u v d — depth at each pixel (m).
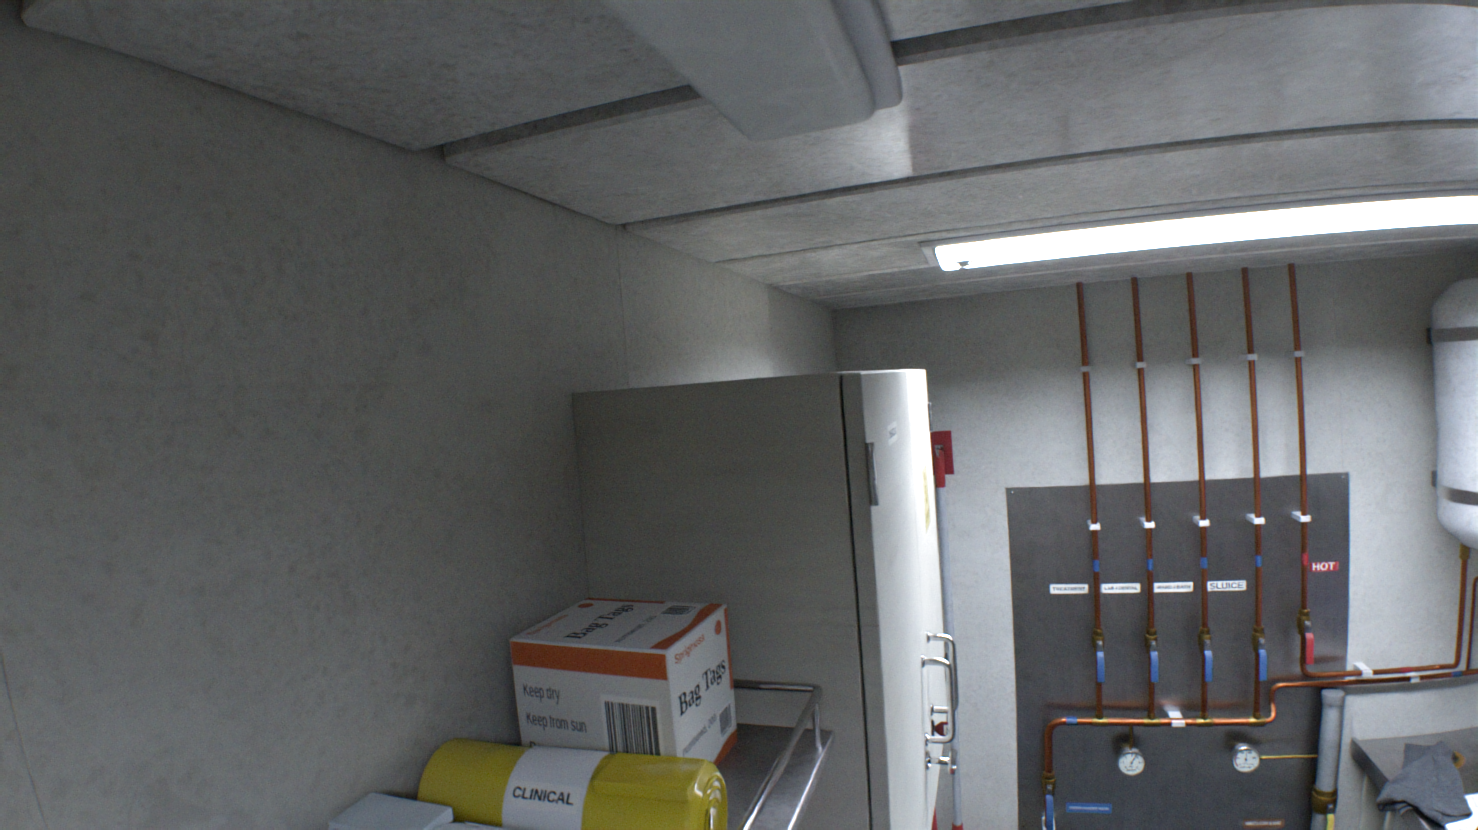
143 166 0.339
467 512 0.568
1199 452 1.708
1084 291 1.829
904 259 1.228
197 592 0.357
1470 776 1.325
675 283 0.993
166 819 0.322
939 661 0.943
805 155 0.618
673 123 0.519
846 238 1.003
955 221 0.942
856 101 0.396
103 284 0.319
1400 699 1.609
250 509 0.392
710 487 0.680
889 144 0.604
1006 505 1.917
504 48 0.382
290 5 0.310
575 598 0.706
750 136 0.440
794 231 0.929
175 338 0.355
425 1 0.325
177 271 0.357
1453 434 1.378
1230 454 1.734
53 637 0.285
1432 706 1.579
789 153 0.609
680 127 0.529
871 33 0.356
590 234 0.781
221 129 0.383
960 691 1.978
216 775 0.353
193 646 0.351
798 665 0.661
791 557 0.658
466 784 0.455
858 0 0.321
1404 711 1.605
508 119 0.484
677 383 0.976
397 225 0.515
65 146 0.300
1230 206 0.932
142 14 0.292
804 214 0.839
